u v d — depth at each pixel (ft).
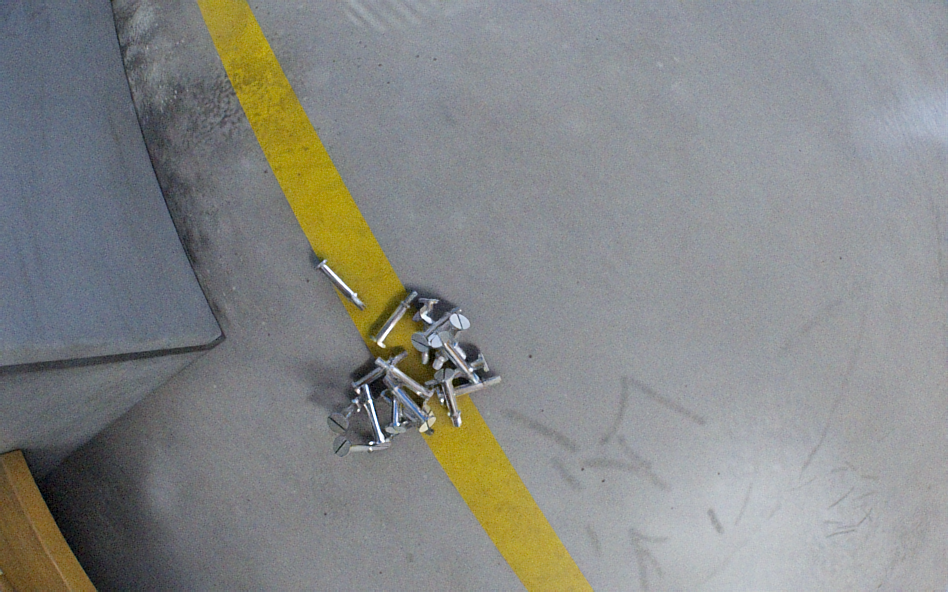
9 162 0.459
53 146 0.595
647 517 1.266
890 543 1.248
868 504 1.258
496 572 1.262
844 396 1.275
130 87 1.320
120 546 1.263
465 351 1.285
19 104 0.504
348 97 1.311
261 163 1.306
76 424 0.779
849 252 1.292
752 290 1.288
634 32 1.317
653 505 1.268
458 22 1.319
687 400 1.278
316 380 1.284
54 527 0.606
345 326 1.289
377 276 1.292
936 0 1.343
